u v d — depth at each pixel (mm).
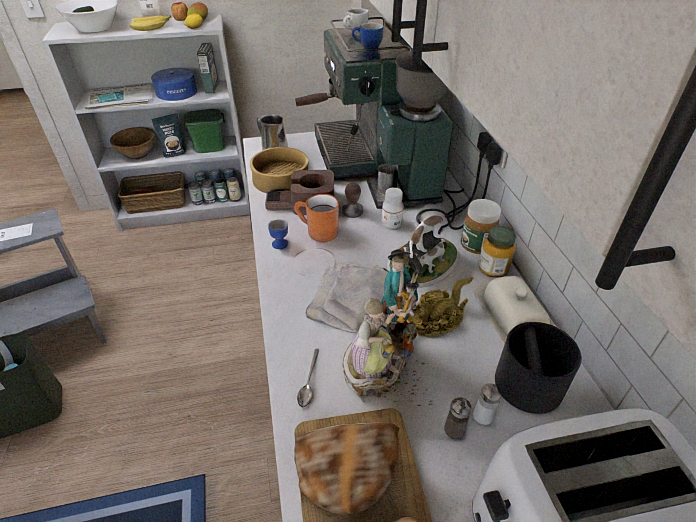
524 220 1111
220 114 2550
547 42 407
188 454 1780
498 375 905
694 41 276
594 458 694
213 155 2595
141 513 1623
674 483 628
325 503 711
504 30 470
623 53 328
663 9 293
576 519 575
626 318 830
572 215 406
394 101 1326
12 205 2945
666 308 322
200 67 2346
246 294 2385
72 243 2678
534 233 1077
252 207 1361
